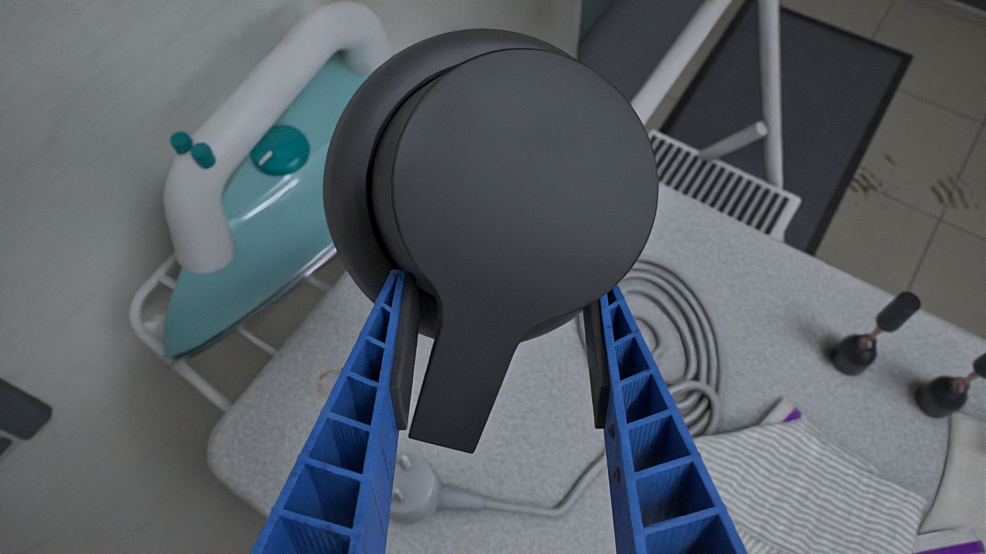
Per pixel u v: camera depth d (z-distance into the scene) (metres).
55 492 0.647
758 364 0.503
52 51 0.448
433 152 0.139
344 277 0.544
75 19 0.451
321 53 0.490
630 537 0.116
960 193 1.604
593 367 0.149
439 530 0.457
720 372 0.495
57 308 0.548
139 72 0.509
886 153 1.660
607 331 0.147
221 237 0.481
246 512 1.005
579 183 0.146
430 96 0.139
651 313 0.523
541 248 0.146
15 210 0.479
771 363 0.504
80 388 0.610
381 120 0.172
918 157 1.653
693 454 0.124
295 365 0.510
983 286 1.500
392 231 0.150
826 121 1.700
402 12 0.746
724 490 0.449
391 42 0.755
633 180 0.148
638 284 0.534
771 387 0.496
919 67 1.777
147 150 0.548
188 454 0.804
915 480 0.465
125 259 0.582
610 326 0.148
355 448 0.136
